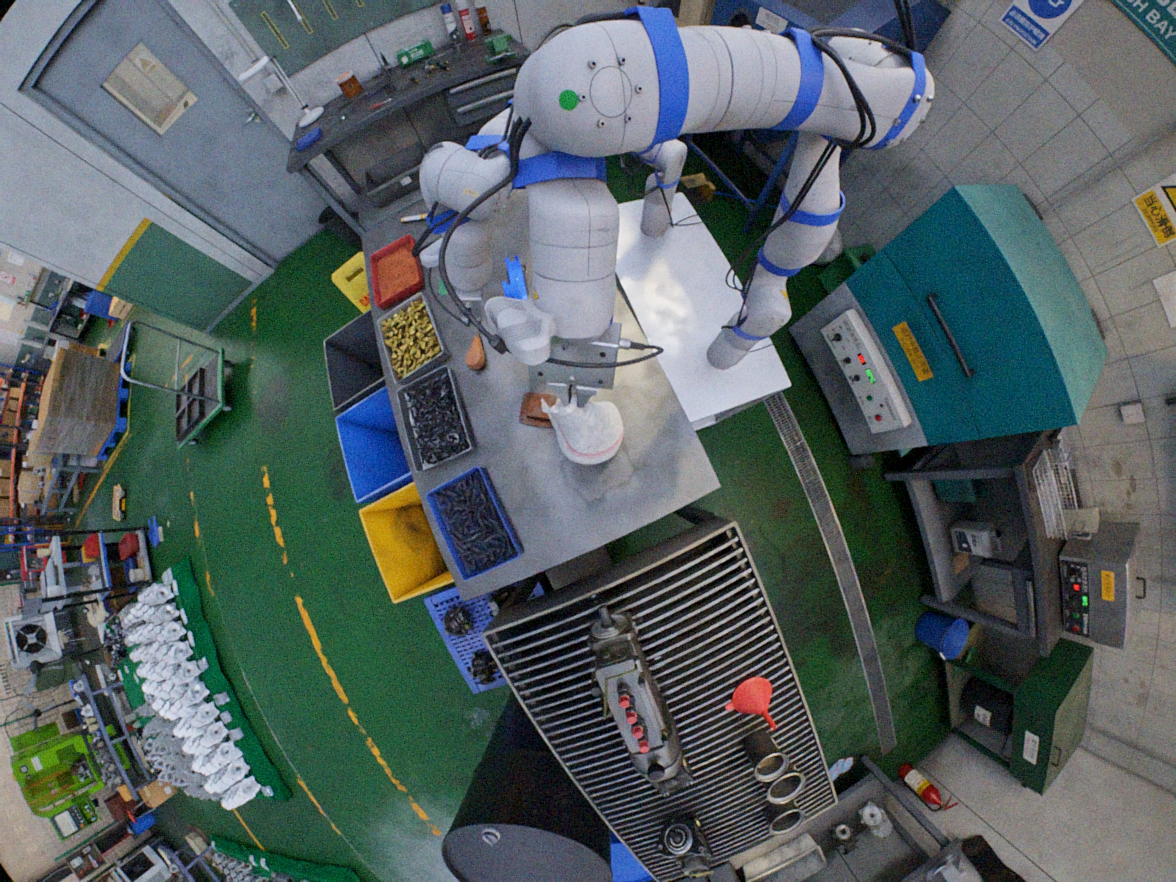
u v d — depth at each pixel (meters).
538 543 0.653
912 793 0.995
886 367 1.023
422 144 1.449
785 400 1.548
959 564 1.206
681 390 0.820
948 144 0.673
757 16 0.660
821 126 0.146
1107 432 0.476
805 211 0.287
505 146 0.234
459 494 0.666
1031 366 0.472
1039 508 0.628
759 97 0.122
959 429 0.784
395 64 0.994
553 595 0.717
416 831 1.167
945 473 1.048
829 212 0.282
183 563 1.354
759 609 0.631
